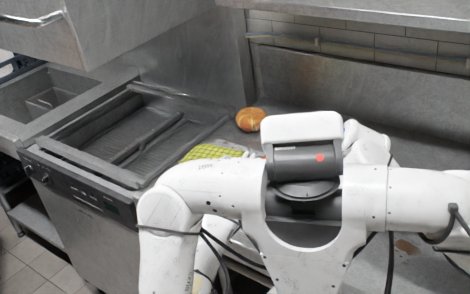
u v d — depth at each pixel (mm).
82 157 1706
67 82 2485
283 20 1708
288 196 721
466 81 1398
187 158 1621
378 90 1595
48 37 1286
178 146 1931
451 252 726
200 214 834
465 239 679
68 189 1733
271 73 1845
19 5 1291
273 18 1730
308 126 722
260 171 742
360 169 711
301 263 765
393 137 1580
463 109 1449
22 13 1304
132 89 2173
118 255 1792
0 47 1500
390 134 1596
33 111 2439
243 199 738
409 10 1041
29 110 2464
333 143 727
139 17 1346
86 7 1204
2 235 2783
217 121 1829
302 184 721
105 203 1592
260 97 1982
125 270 1831
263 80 1890
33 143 2047
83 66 1258
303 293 794
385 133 1605
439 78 1444
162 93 2080
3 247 2695
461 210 665
